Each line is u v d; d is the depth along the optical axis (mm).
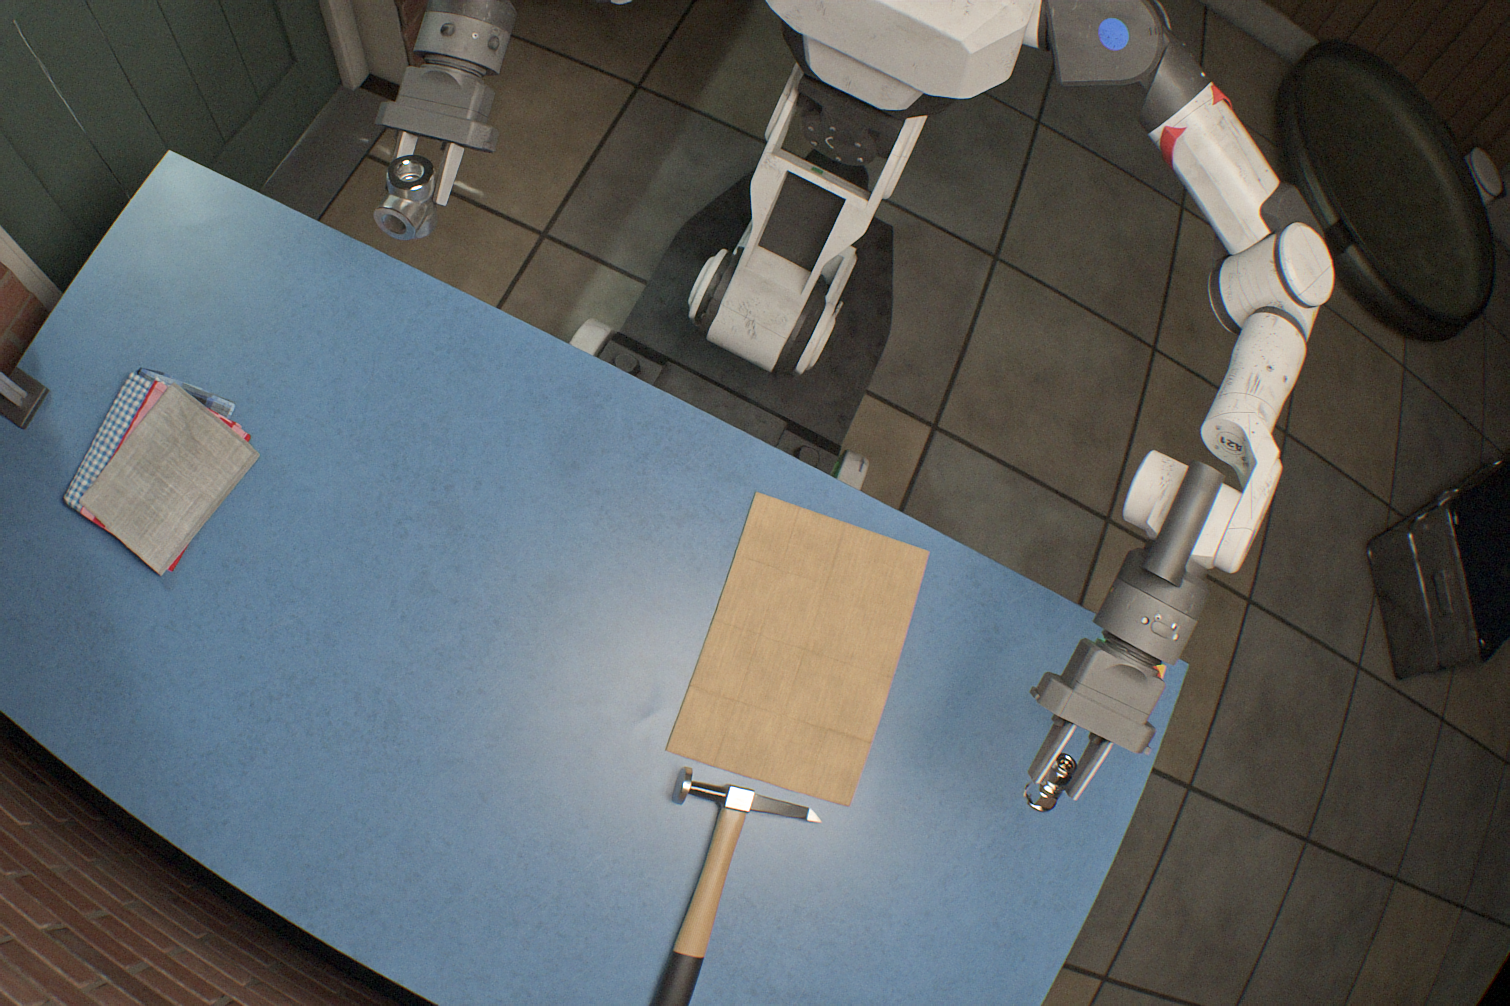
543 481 1112
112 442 1105
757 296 1354
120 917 1269
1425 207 2097
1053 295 2085
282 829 980
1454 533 1508
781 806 967
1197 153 761
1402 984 1425
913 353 2038
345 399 1145
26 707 1019
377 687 1035
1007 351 2039
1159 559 670
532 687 1035
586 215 2150
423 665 1044
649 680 1037
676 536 1089
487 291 2090
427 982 923
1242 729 1731
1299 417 1978
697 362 1851
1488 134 1946
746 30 2330
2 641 1045
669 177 2182
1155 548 678
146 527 1066
